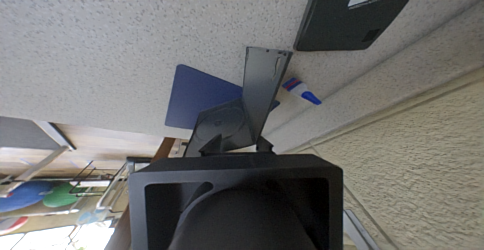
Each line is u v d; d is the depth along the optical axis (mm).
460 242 122
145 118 274
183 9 132
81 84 189
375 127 208
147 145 1941
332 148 250
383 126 200
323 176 52
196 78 201
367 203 183
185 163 58
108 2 121
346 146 232
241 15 142
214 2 130
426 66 175
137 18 133
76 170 2474
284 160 60
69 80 181
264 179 51
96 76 181
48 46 145
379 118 208
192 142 183
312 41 163
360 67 226
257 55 117
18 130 1259
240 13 140
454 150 143
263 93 101
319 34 156
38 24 128
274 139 379
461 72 151
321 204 58
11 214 2236
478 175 127
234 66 194
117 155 2116
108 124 276
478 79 148
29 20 125
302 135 301
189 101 242
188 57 174
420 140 165
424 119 169
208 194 51
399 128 185
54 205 2306
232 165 55
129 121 276
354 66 223
